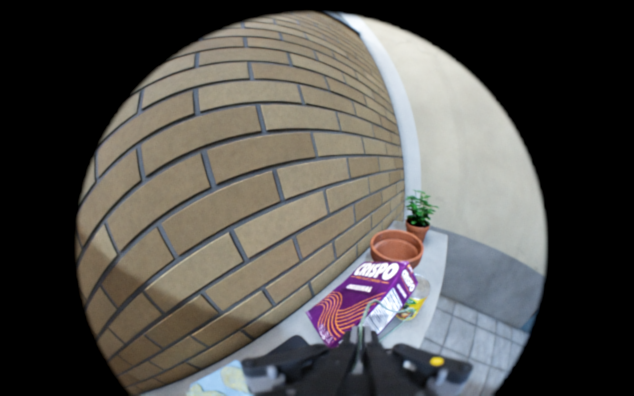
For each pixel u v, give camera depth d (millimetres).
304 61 128
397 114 474
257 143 190
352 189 390
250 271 262
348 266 506
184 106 70
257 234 251
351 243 467
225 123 138
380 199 534
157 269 132
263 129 187
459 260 600
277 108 177
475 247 463
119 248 66
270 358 61
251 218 237
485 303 404
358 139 347
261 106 158
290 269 332
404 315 260
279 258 300
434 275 342
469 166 316
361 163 386
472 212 421
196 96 73
